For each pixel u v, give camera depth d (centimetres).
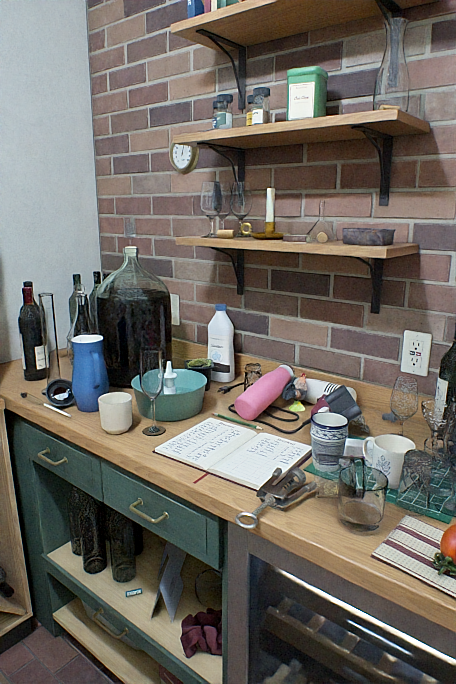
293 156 136.2
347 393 121.3
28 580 169.7
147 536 166.2
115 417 117.1
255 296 154.8
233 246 129.0
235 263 157.5
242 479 97.2
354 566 76.0
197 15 126.5
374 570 74.3
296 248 117.1
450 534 73.3
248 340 160.4
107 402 122.9
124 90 172.7
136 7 161.0
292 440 116.8
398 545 79.3
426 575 72.5
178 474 101.5
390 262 125.1
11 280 172.5
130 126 174.3
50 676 151.5
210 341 154.7
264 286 151.7
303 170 135.2
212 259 162.9
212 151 153.6
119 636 127.0
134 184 179.2
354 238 112.1
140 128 171.4
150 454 109.8
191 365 146.9
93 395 130.1
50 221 180.4
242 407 126.4
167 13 153.4
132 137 174.8
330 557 78.7
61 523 159.6
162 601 138.2
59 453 130.9
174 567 140.1
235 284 158.9
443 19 106.2
